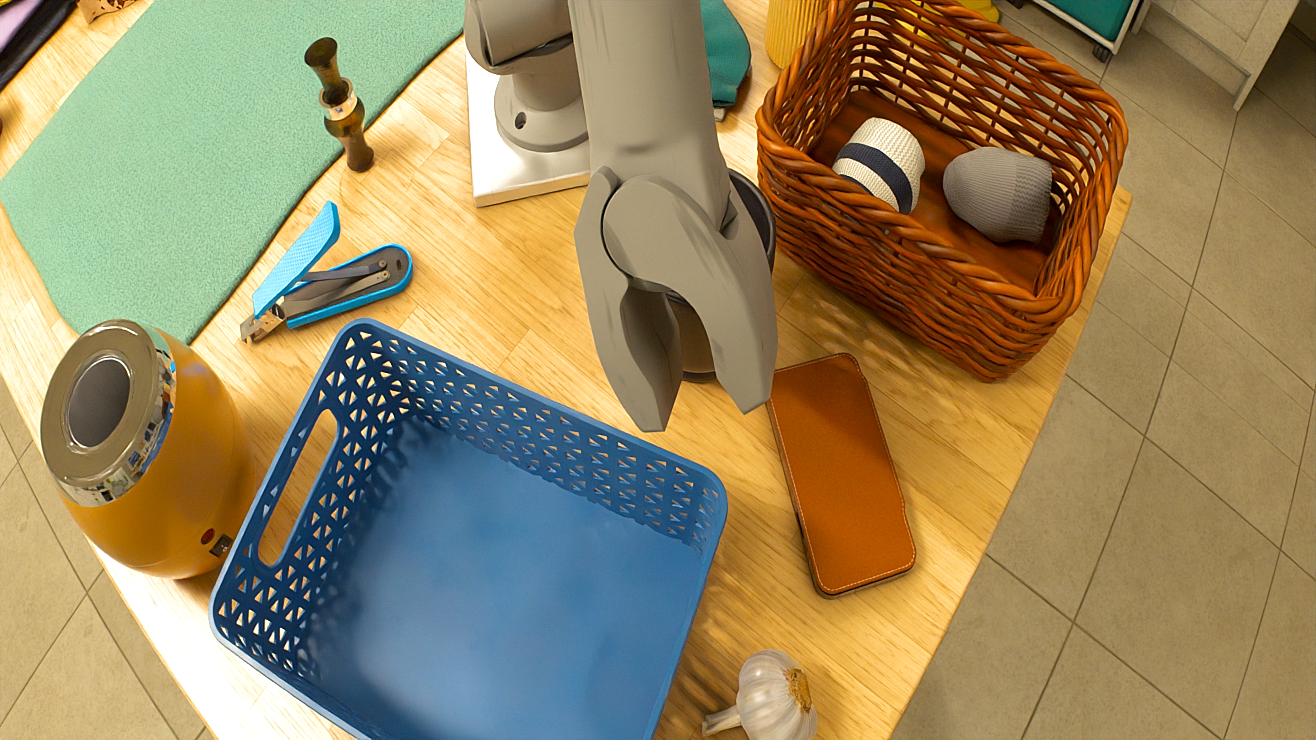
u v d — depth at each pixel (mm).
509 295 662
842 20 654
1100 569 1466
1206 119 1964
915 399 622
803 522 569
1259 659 1367
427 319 654
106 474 432
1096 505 1520
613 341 423
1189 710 1338
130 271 675
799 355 638
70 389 457
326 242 593
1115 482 1539
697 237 393
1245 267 1760
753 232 459
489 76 743
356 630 543
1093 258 540
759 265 447
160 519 466
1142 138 1924
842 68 699
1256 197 1856
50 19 834
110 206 708
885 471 583
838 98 715
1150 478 1540
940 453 603
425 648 539
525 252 679
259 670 424
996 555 1485
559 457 549
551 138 695
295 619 531
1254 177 1884
